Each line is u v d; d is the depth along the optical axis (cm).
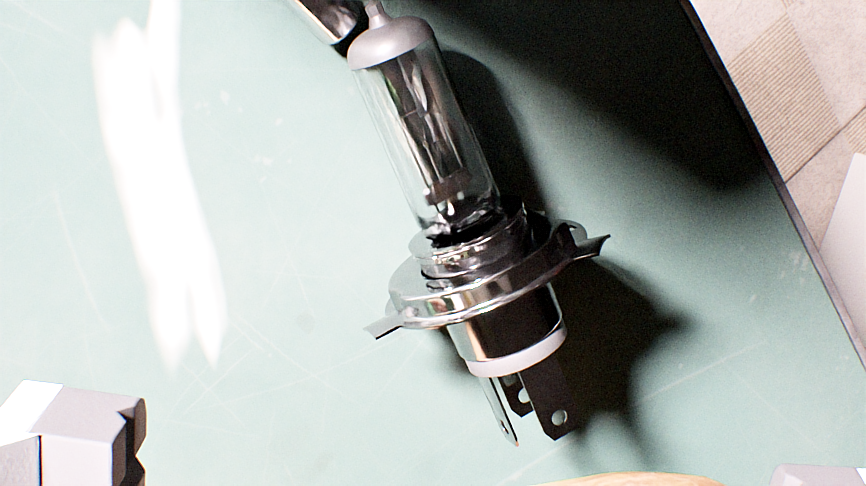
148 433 28.5
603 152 31.3
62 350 27.2
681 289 33.5
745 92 134.3
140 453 28.6
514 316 27.4
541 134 30.5
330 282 29.3
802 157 139.9
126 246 27.1
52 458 14.9
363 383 30.4
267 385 29.4
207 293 28.1
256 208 28.1
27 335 26.7
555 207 31.2
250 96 27.3
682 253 33.2
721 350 34.6
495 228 27.0
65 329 27.1
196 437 29.0
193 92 26.8
